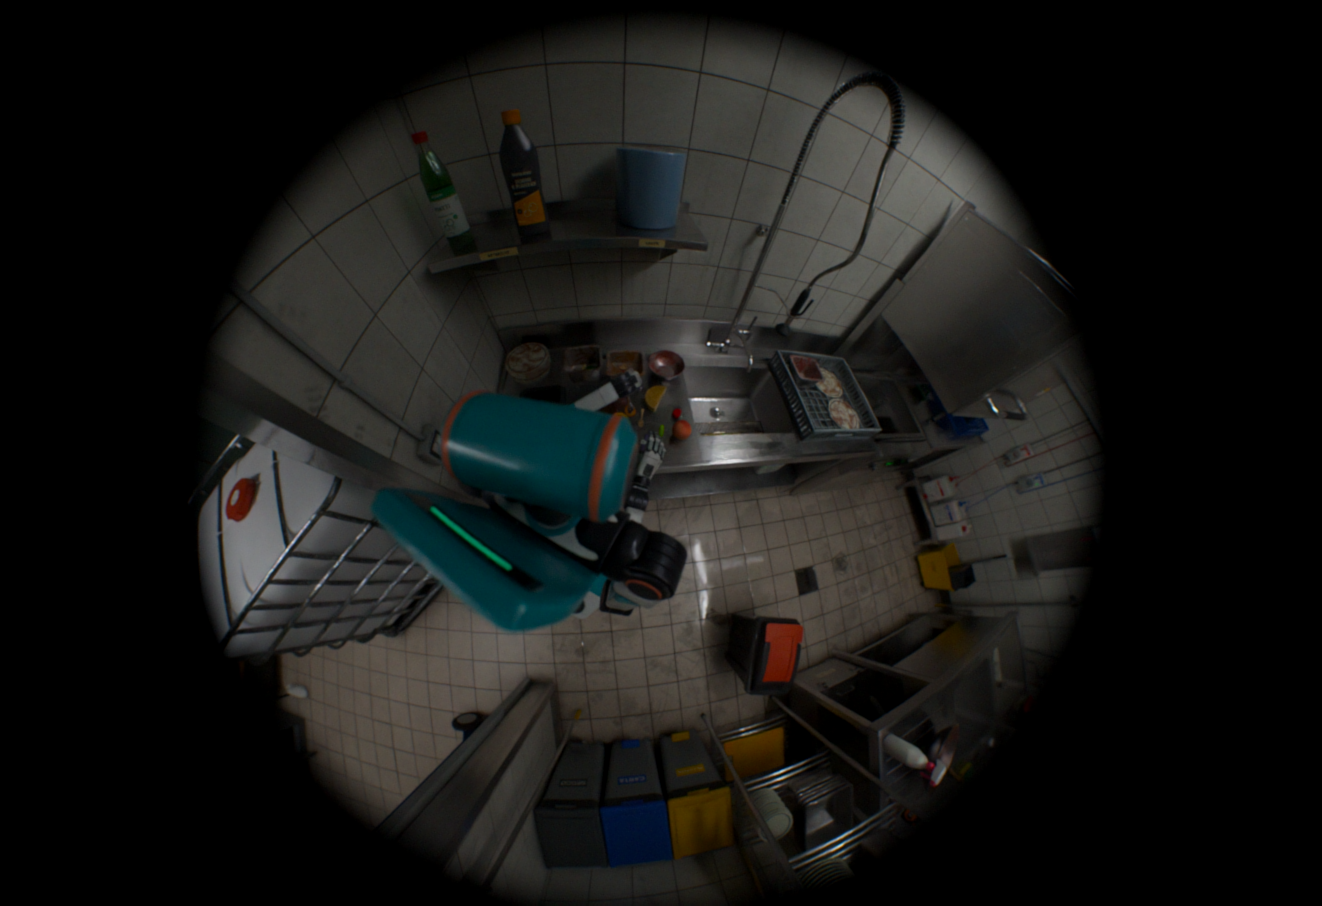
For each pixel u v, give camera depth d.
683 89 0.319
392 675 1.120
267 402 0.183
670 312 1.064
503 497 0.393
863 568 1.685
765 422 1.317
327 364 0.273
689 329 1.140
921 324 0.717
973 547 1.339
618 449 0.248
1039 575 0.792
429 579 1.357
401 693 1.082
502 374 1.063
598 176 0.525
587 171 0.507
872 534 1.804
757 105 0.341
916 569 1.690
